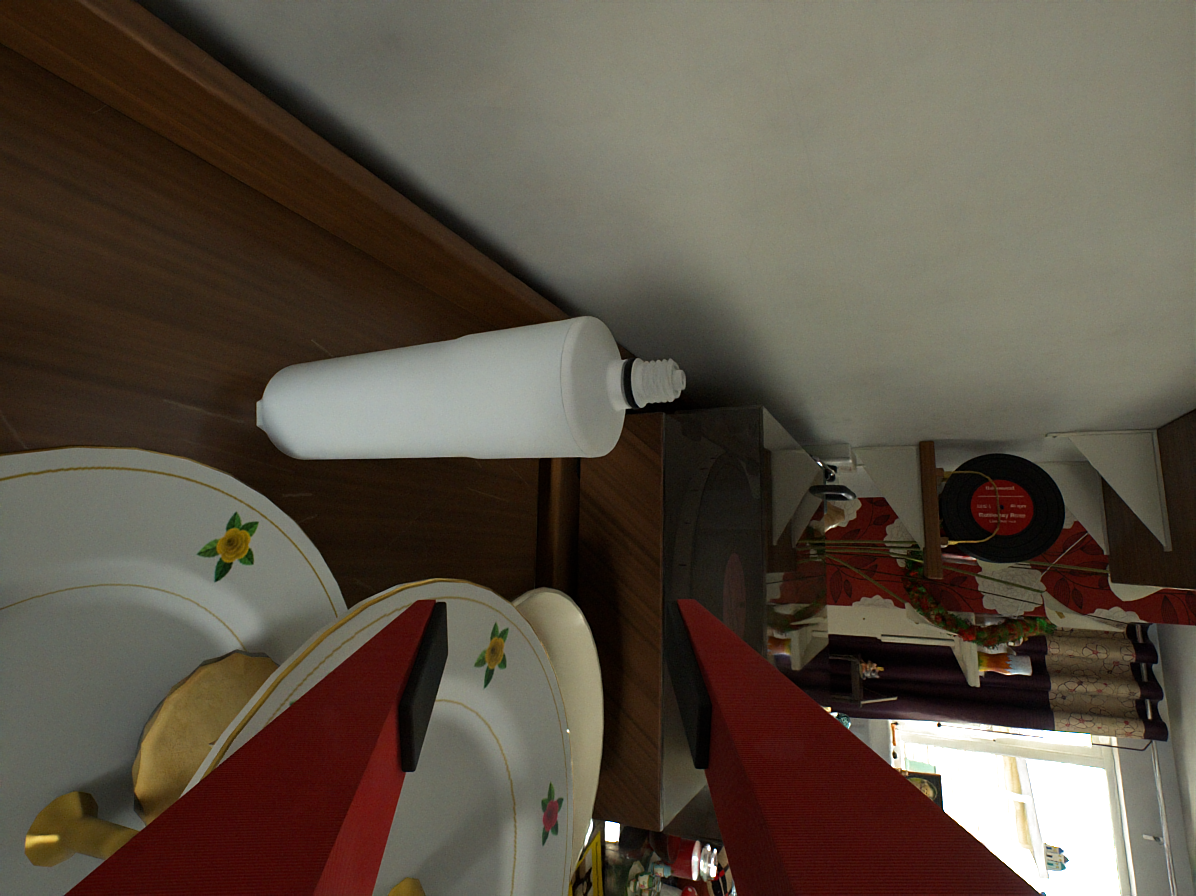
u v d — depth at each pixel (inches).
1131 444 39.51
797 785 3.18
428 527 17.50
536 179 15.03
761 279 20.03
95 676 9.55
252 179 12.74
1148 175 14.27
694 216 16.47
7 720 8.64
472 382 10.22
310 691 3.90
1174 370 27.83
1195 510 34.50
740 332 24.74
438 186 15.42
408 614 4.89
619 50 11.12
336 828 2.89
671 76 11.69
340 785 3.14
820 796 3.11
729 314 22.96
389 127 13.31
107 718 9.66
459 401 10.32
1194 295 20.33
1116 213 15.79
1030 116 12.49
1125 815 166.63
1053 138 13.11
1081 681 168.51
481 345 10.46
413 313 17.38
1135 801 165.98
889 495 46.85
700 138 13.40
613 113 12.71
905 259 18.43
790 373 29.89
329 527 14.51
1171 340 24.27
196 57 10.04
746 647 4.47
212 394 12.20
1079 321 22.65
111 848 8.46
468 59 11.42
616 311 22.99
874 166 14.17
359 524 15.31
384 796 3.63
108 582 9.59
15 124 9.70
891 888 2.63
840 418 38.80
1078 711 170.99
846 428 41.60
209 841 2.82
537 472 22.80
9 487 8.29
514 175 14.90
